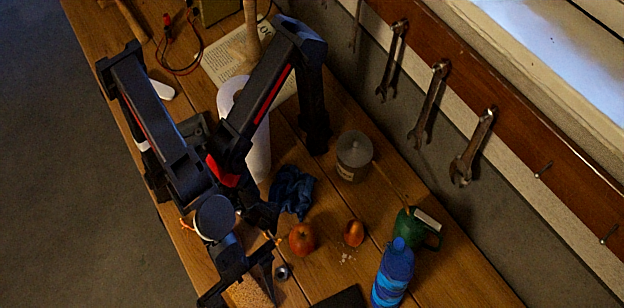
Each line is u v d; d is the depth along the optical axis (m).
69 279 1.970
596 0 0.755
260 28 1.485
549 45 0.736
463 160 0.940
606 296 0.823
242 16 1.519
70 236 2.074
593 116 0.675
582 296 0.873
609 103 0.673
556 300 0.939
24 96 2.501
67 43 2.716
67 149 2.321
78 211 2.139
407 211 1.034
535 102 0.789
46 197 2.177
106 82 0.819
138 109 0.783
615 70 0.708
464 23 0.858
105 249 2.042
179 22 1.503
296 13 1.450
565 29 0.756
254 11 1.236
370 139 1.262
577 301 0.889
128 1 1.557
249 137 0.882
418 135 1.039
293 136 1.266
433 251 1.064
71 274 1.981
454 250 1.094
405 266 0.859
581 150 0.740
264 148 1.108
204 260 1.078
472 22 0.841
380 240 1.107
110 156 2.300
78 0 1.558
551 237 0.881
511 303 1.028
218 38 1.465
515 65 0.796
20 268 1.994
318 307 1.013
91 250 2.039
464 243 1.103
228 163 0.861
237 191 0.951
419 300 1.031
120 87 0.791
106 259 2.018
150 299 1.927
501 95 0.828
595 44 0.738
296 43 0.834
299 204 1.127
